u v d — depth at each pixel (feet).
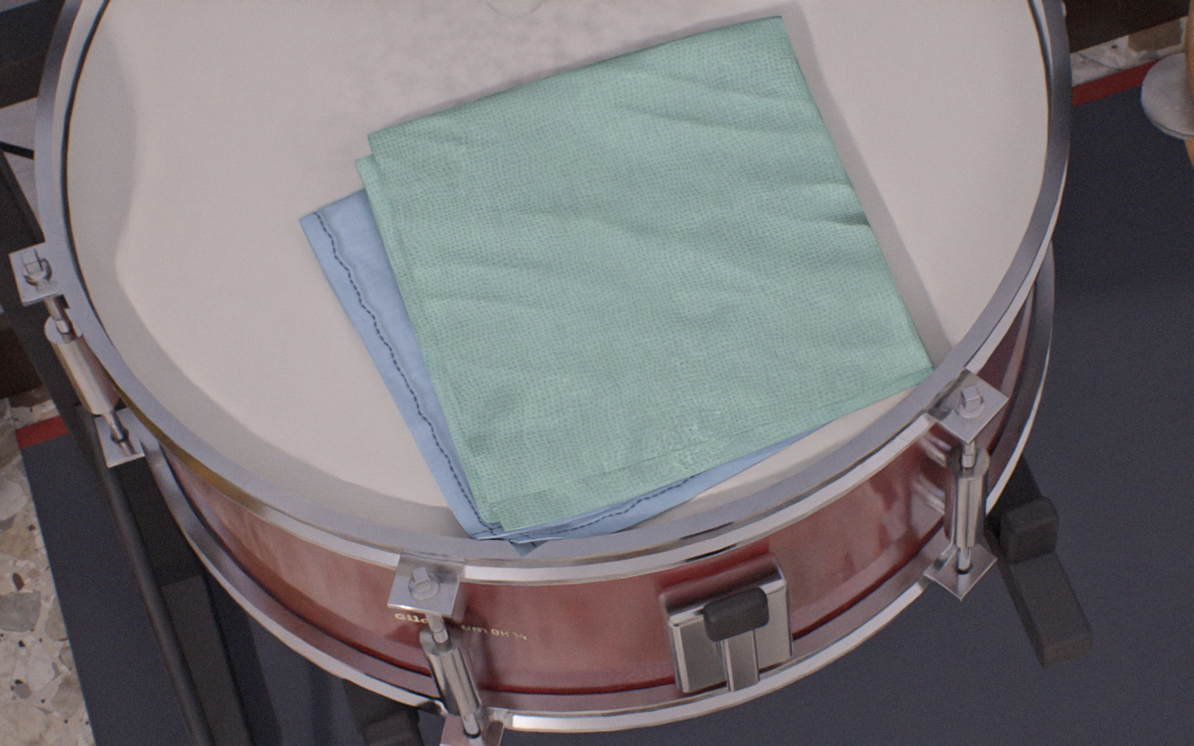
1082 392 5.779
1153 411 5.745
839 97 3.443
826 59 3.470
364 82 3.514
